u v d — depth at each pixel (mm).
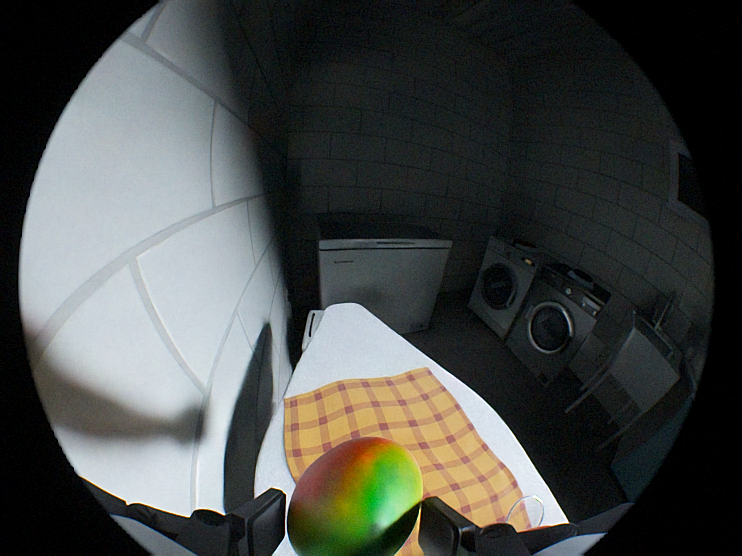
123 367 67
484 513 90
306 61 821
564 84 530
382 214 1656
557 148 1015
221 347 288
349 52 844
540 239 1504
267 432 195
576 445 483
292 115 1057
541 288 1138
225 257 343
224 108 220
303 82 927
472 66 1006
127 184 72
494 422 213
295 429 204
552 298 1040
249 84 281
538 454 575
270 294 767
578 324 808
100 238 51
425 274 1343
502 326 1559
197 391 178
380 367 321
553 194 1241
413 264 1274
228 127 263
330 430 212
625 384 333
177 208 168
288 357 1019
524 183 1552
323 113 1112
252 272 540
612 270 747
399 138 1350
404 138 1358
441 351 1469
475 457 169
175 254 174
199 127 166
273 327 759
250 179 476
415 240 1188
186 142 149
